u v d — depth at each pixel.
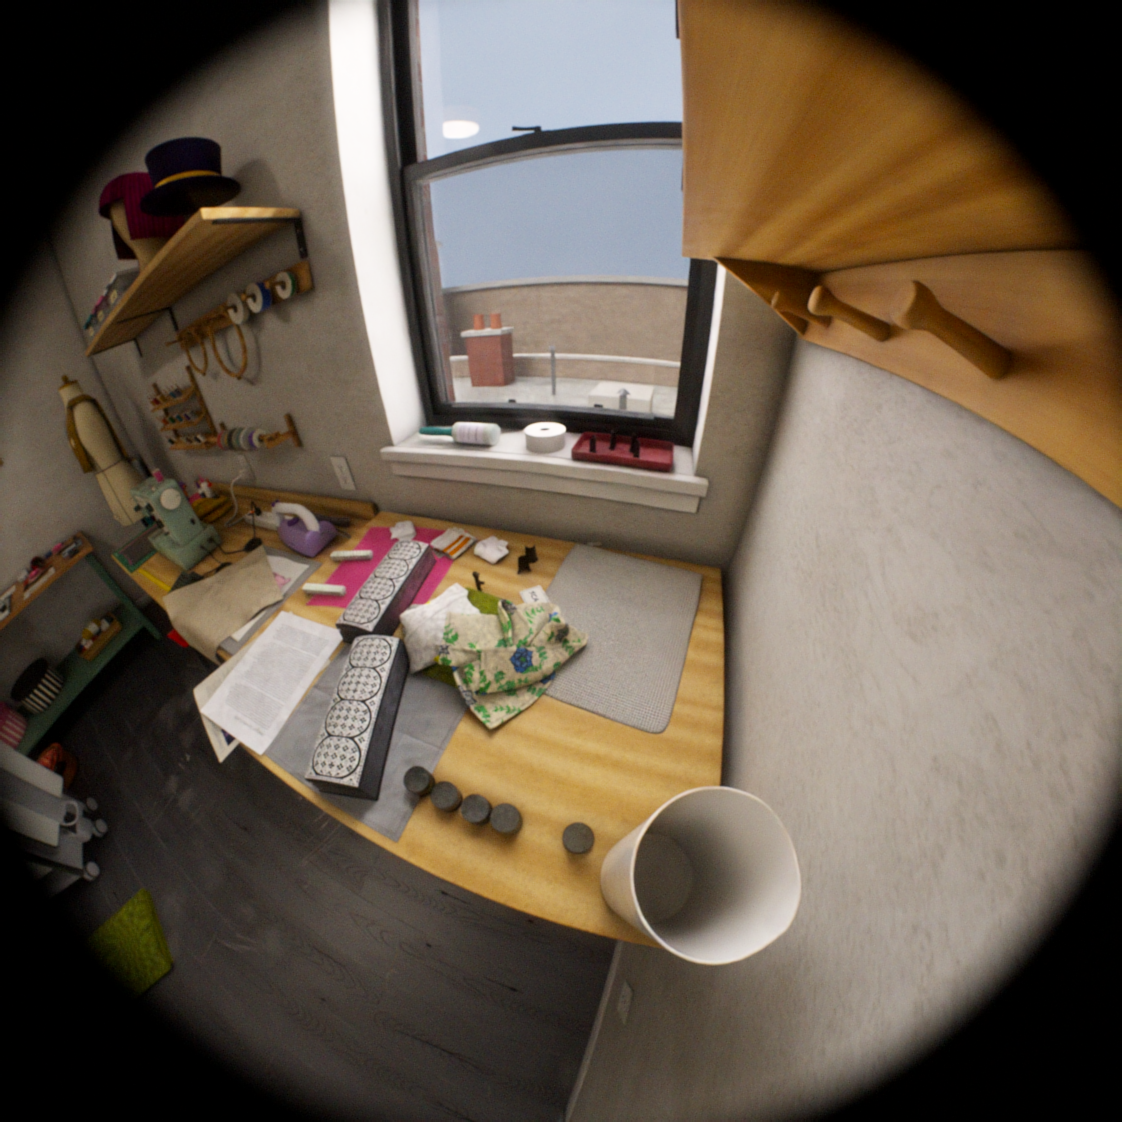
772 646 0.424
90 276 0.627
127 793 0.782
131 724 1.029
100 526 1.311
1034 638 0.082
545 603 0.631
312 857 0.820
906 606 0.183
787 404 0.480
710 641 0.597
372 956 0.617
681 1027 0.219
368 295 0.603
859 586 0.248
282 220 0.444
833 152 0.065
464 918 0.743
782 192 0.115
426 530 0.877
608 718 0.497
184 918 0.528
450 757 0.449
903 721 0.159
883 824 0.142
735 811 0.218
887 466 0.221
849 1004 0.085
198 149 0.264
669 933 0.214
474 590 0.647
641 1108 0.161
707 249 0.307
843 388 0.297
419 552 0.721
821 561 0.329
